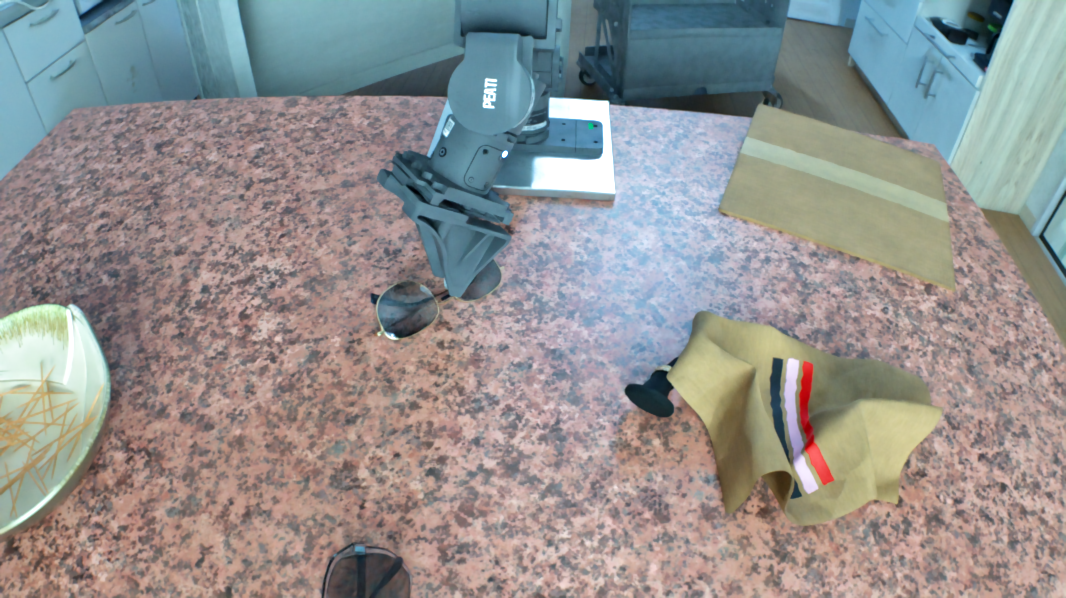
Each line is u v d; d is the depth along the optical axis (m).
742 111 2.469
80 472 0.388
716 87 2.289
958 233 0.702
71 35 1.567
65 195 0.723
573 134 0.774
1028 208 2.006
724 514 0.447
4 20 1.295
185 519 0.427
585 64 2.397
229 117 0.852
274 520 0.433
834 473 0.440
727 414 0.486
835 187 0.746
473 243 0.544
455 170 0.501
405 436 0.491
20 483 0.414
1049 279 1.805
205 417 0.494
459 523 0.440
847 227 0.690
